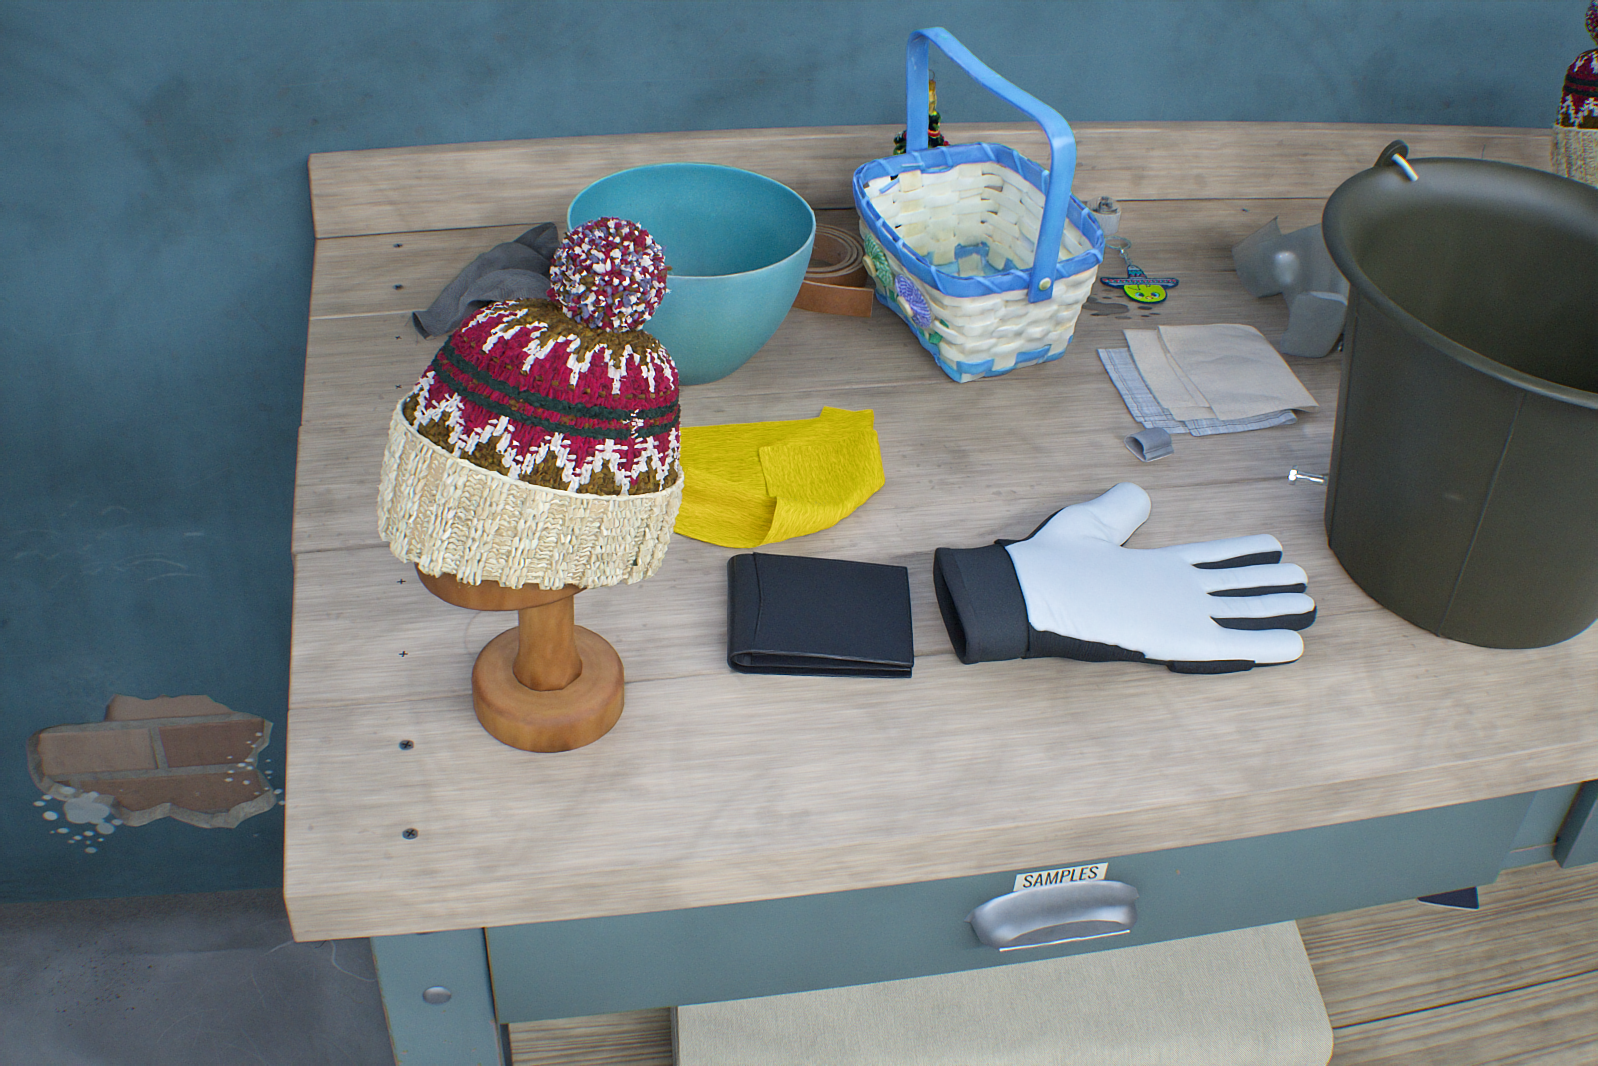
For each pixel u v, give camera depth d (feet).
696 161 4.878
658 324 4.023
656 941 3.407
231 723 6.009
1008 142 5.031
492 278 4.278
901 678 3.523
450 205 4.807
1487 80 5.279
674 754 3.319
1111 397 4.377
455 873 3.050
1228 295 4.829
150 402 5.080
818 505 3.870
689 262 4.488
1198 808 3.311
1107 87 5.063
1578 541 3.426
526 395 2.819
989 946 3.634
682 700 3.437
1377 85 5.222
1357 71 5.178
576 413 2.833
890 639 3.533
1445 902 5.724
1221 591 3.679
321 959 6.248
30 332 4.839
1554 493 3.335
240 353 5.045
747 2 4.685
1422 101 5.289
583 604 3.642
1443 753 3.426
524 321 2.885
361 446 4.033
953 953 3.624
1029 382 4.407
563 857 3.099
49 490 5.192
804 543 3.844
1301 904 3.786
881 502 3.978
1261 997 5.151
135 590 5.501
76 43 4.331
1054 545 3.661
